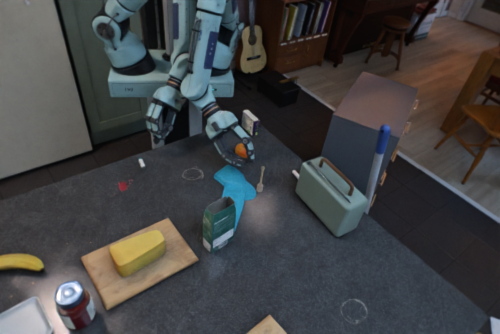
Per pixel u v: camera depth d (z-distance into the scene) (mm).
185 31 1213
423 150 3089
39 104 2172
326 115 3334
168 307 909
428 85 4006
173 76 1254
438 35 5219
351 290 998
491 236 2441
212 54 1134
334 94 3636
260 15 3502
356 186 2059
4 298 882
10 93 2038
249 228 1119
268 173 1314
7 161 2261
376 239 1140
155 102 1245
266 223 1141
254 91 3514
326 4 3633
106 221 1082
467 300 1013
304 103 3448
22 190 2307
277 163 1360
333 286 1001
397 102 2020
